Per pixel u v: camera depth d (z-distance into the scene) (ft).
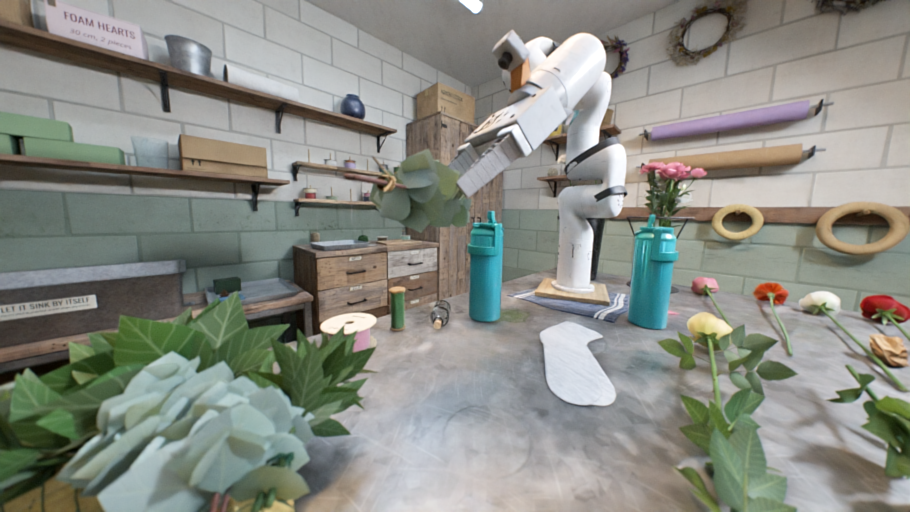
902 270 4.149
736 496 0.613
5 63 3.587
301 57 5.986
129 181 4.427
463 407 1.085
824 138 4.568
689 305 2.434
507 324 1.921
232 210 5.385
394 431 0.958
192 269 5.055
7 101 3.623
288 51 5.801
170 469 0.525
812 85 4.616
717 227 5.333
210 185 5.121
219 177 4.558
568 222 2.588
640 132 6.370
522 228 8.766
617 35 6.377
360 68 6.927
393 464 0.832
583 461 0.856
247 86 4.919
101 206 4.248
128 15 4.261
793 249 4.883
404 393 1.161
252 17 5.330
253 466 0.572
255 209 5.593
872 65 4.211
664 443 0.932
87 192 4.146
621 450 0.900
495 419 1.024
